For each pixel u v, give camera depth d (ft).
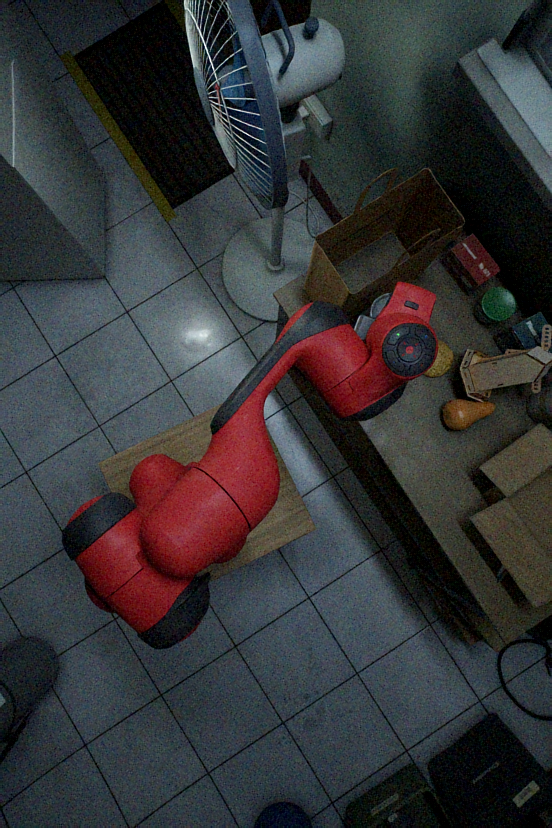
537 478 3.903
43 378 6.478
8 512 6.340
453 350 4.001
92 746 6.107
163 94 6.774
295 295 4.042
